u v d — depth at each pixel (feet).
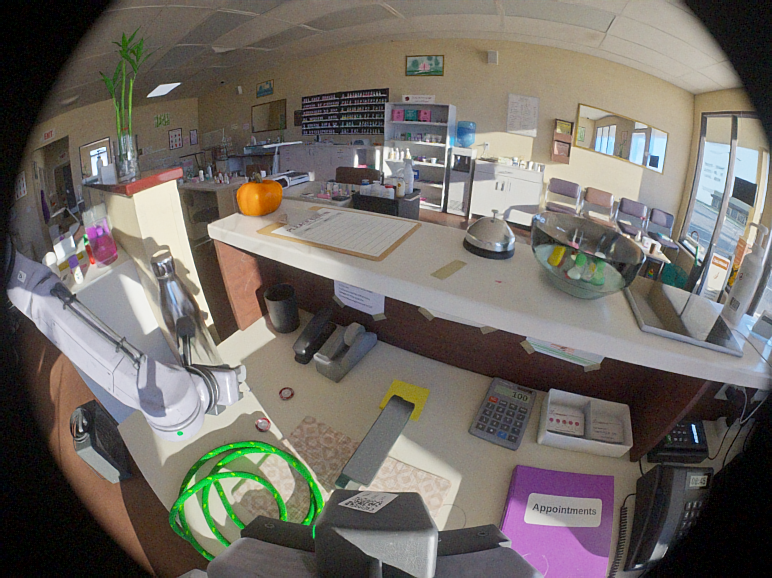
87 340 0.525
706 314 0.825
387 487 1.146
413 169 14.221
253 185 1.697
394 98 13.104
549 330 0.916
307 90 14.894
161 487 0.830
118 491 1.698
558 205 10.918
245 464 1.150
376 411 1.596
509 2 5.655
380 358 2.005
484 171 11.718
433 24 8.813
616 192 10.199
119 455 2.189
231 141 19.723
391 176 14.780
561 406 1.549
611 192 10.331
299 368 1.859
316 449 1.316
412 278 1.138
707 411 1.039
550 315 0.934
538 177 10.730
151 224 1.593
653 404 1.101
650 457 0.992
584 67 8.386
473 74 10.920
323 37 10.429
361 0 6.583
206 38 7.149
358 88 13.605
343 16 7.969
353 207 5.871
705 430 0.975
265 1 5.548
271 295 2.188
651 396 1.161
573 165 10.766
